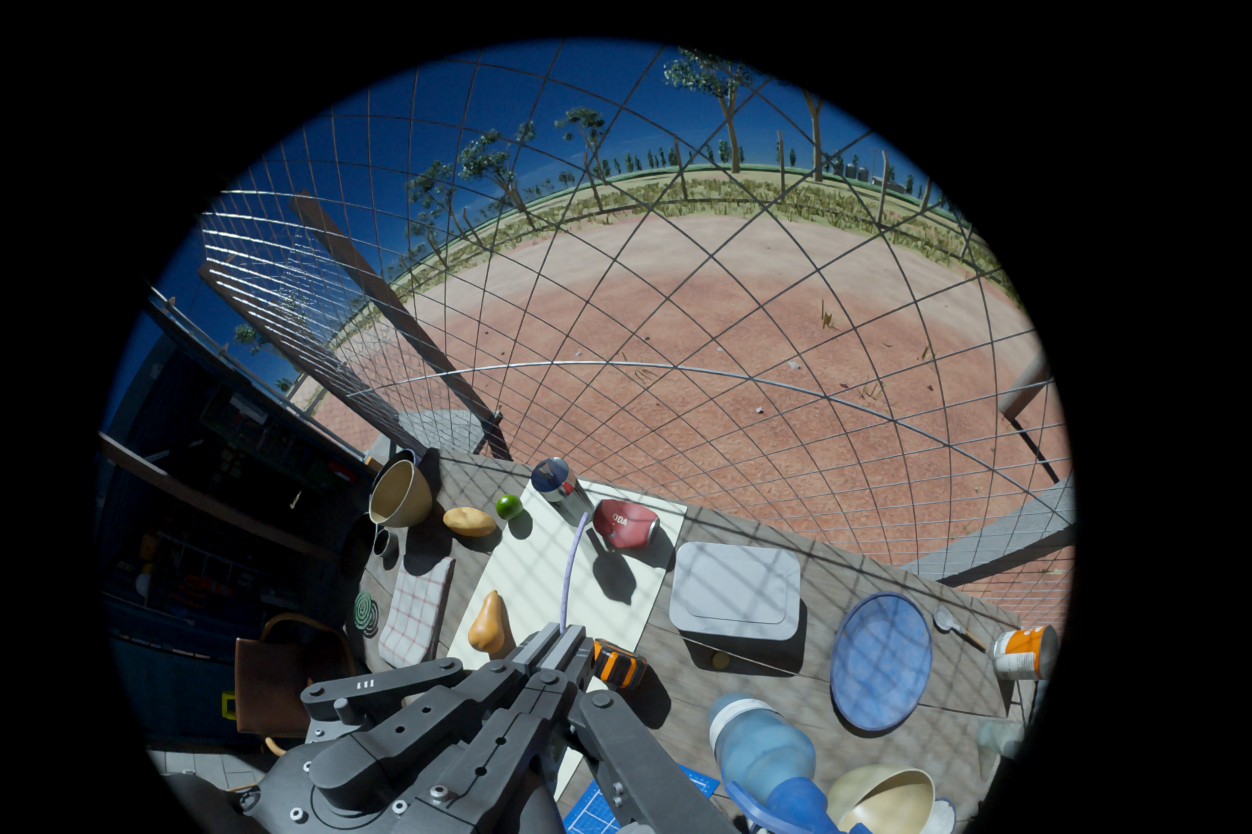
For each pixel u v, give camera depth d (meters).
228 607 1.530
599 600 0.451
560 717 0.067
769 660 0.331
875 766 0.153
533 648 0.097
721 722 0.250
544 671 0.081
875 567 0.310
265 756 0.696
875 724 0.206
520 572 0.518
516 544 0.545
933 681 0.189
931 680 0.192
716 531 0.434
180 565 1.146
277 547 3.146
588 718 0.059
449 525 0.578
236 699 0.536
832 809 0.146
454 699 0.059
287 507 3.579
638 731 0.053
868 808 0.143
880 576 0.301
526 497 0.583
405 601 0.580
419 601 0.562
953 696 0.153
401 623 0.560
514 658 0.090
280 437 2.453
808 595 0.344
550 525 0.537
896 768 0.122
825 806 0.079
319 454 2.188
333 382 0.939
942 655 0.196
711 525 0.441
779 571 0.318
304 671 0.963
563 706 0.069
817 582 0.345
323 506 2.682
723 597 0.332
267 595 1.748
